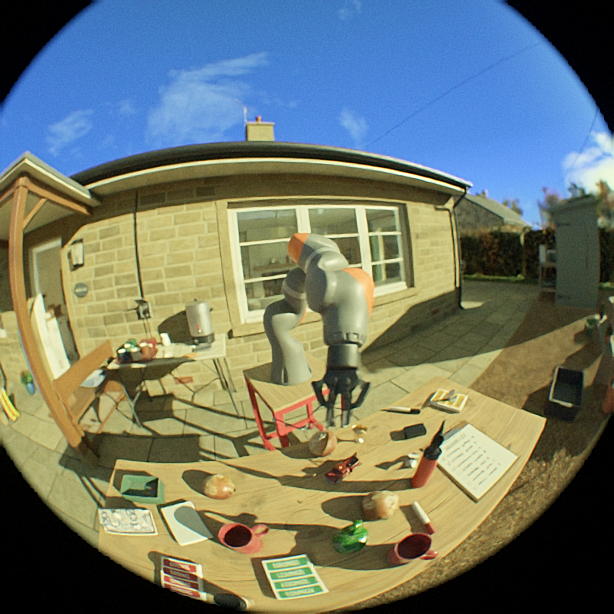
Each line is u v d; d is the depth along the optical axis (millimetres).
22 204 457
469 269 6511
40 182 620
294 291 929
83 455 547
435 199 3244
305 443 614
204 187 2030
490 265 5579
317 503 345
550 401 559
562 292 1885
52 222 1318
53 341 1718
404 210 3030
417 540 125
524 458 178
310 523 274
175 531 169
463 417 524
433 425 552
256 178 2212
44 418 667
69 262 1477
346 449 557
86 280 1587
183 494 332
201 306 1770
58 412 542
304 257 718
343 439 609
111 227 1685
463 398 611
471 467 290
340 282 462
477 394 608
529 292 3281
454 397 629
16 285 449
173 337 1976
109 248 1691
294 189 2357
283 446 853
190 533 180
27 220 556
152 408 1660
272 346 1070
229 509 312
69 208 1135
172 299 1972
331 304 456
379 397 1762
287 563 130
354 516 278
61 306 2334
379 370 2258
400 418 651
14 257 432
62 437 636
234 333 2157
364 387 372
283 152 1888
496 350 1835
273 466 507
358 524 199
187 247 2009
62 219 1391
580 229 1286
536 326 1848
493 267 5463
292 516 302
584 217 1117
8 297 887
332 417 370
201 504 310
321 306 459
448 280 3422
